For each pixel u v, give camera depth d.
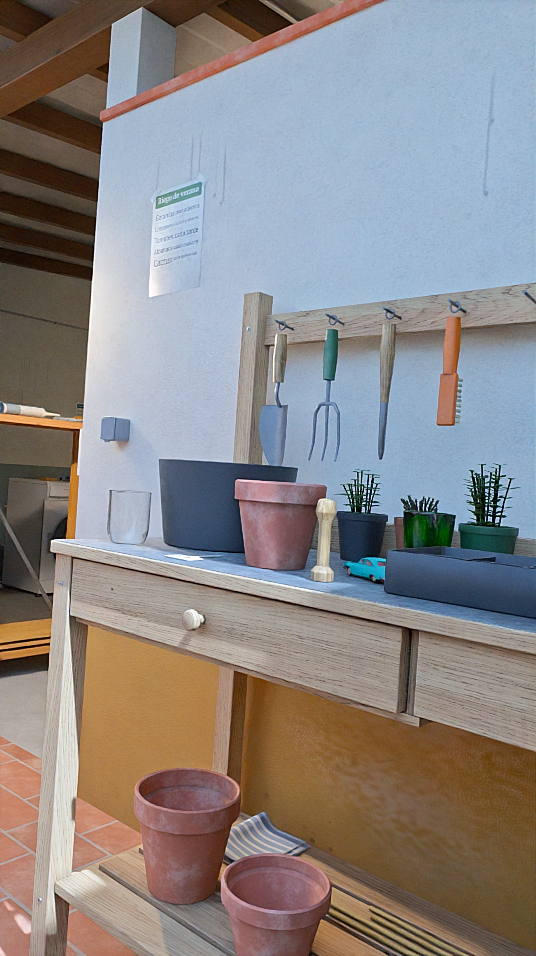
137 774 2.061
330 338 1.556
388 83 1.618
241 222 1.893
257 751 1.777
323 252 1.714
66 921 1.411
